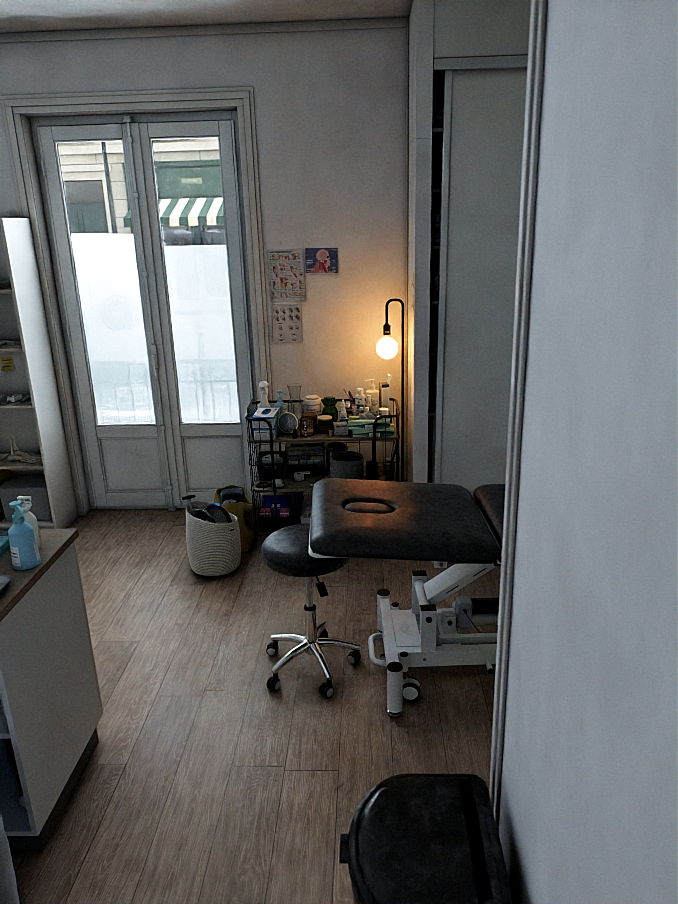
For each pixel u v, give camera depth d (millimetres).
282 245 4030
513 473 1361
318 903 1949
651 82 705
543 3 1095
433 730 2595
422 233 3437
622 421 799
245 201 3947
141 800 2316
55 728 2195
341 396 4311
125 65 3753
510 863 1500
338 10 3484
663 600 695
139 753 2523
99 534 4334
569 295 1001
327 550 2395
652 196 707
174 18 3541
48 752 2145
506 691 1516
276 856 2097
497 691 1543
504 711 1533
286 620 3340
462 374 3688
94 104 3809
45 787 2122
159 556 4023
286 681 2896
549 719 1150
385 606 3062
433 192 3506
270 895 1976
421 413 3736
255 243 4012
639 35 734
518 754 1400
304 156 3871
